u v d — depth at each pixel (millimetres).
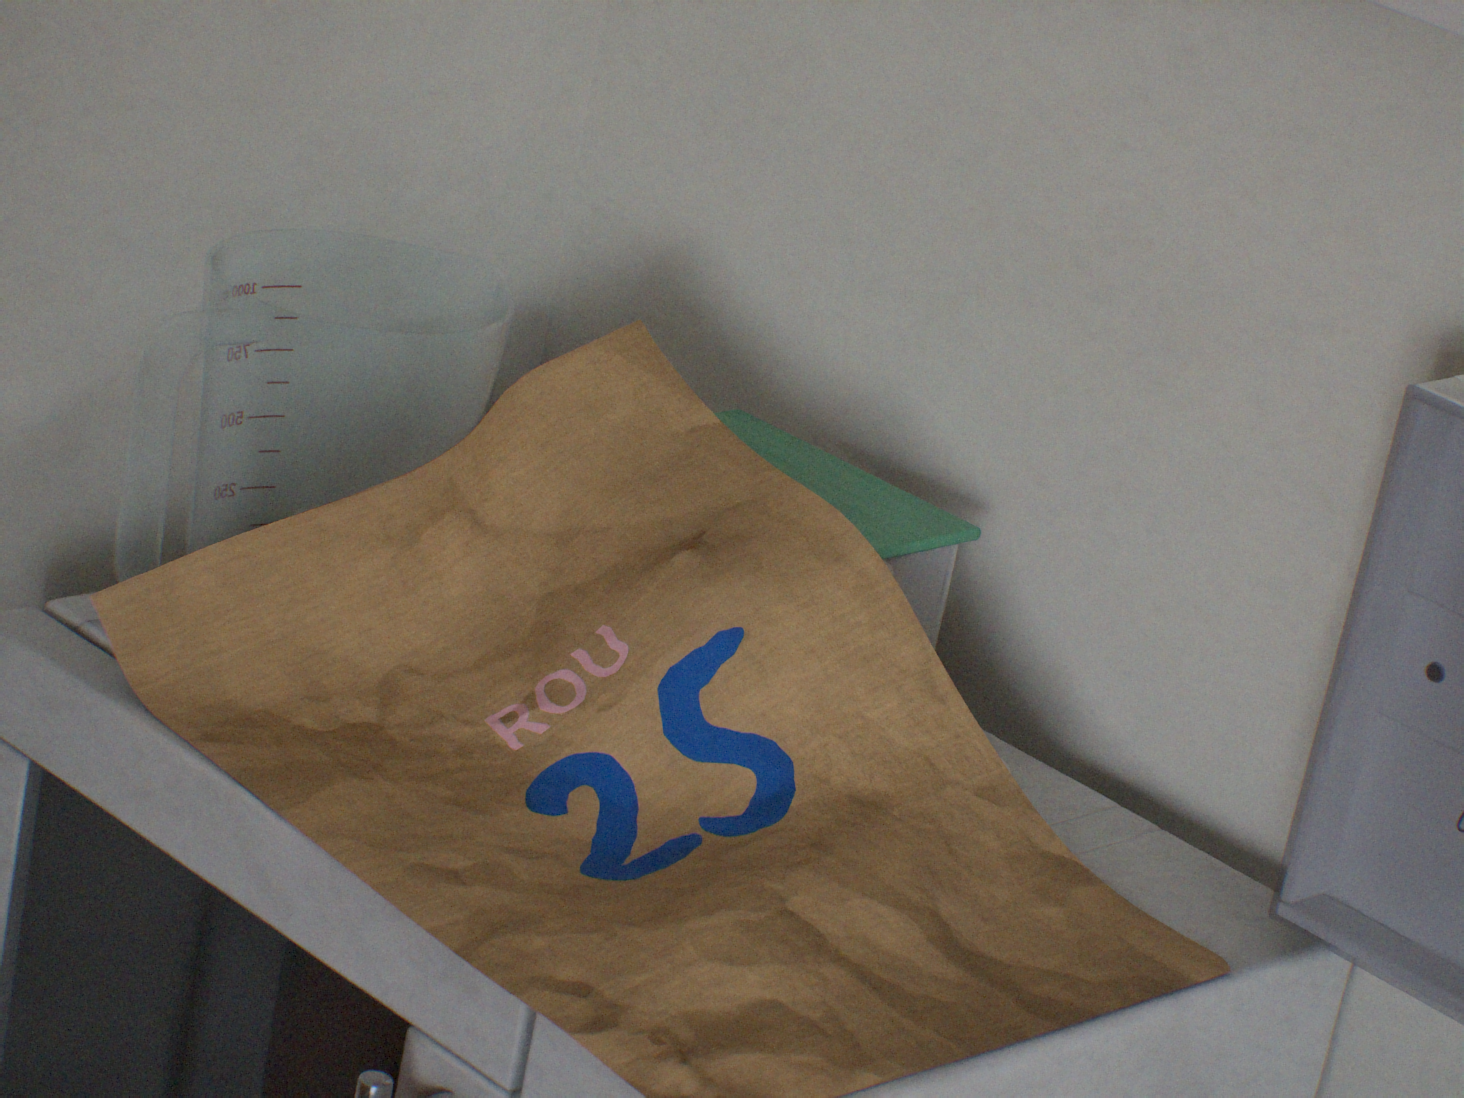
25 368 1579
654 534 1497
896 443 1650
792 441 1624
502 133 1723
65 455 1612
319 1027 1404
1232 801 1549
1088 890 1450
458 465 1499
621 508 1514
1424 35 1442
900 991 1340
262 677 1474
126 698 1461
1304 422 1501
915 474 1644
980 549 1624
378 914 1360
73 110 1547
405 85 1670
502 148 1726
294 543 1479
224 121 1605
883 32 1626
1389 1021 1509
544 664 1480
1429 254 1452
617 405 1553
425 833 1395
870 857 1403
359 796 1413
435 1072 1349
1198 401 1536
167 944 1461
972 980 1364
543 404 1541
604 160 1751
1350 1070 1525
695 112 1708
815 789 1445
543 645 1487
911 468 1646
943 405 1629
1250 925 1458
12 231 1548
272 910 1401
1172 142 1529
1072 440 1583
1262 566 1524
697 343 1725
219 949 1439
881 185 1637
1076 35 1555
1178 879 1484
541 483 1530
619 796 1433
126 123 1568
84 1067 1509
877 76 1631
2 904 1519
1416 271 1457
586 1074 1295
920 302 1630
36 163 1543
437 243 1720
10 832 1510
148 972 1472
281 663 1479
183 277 1621
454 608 1507
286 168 1639
